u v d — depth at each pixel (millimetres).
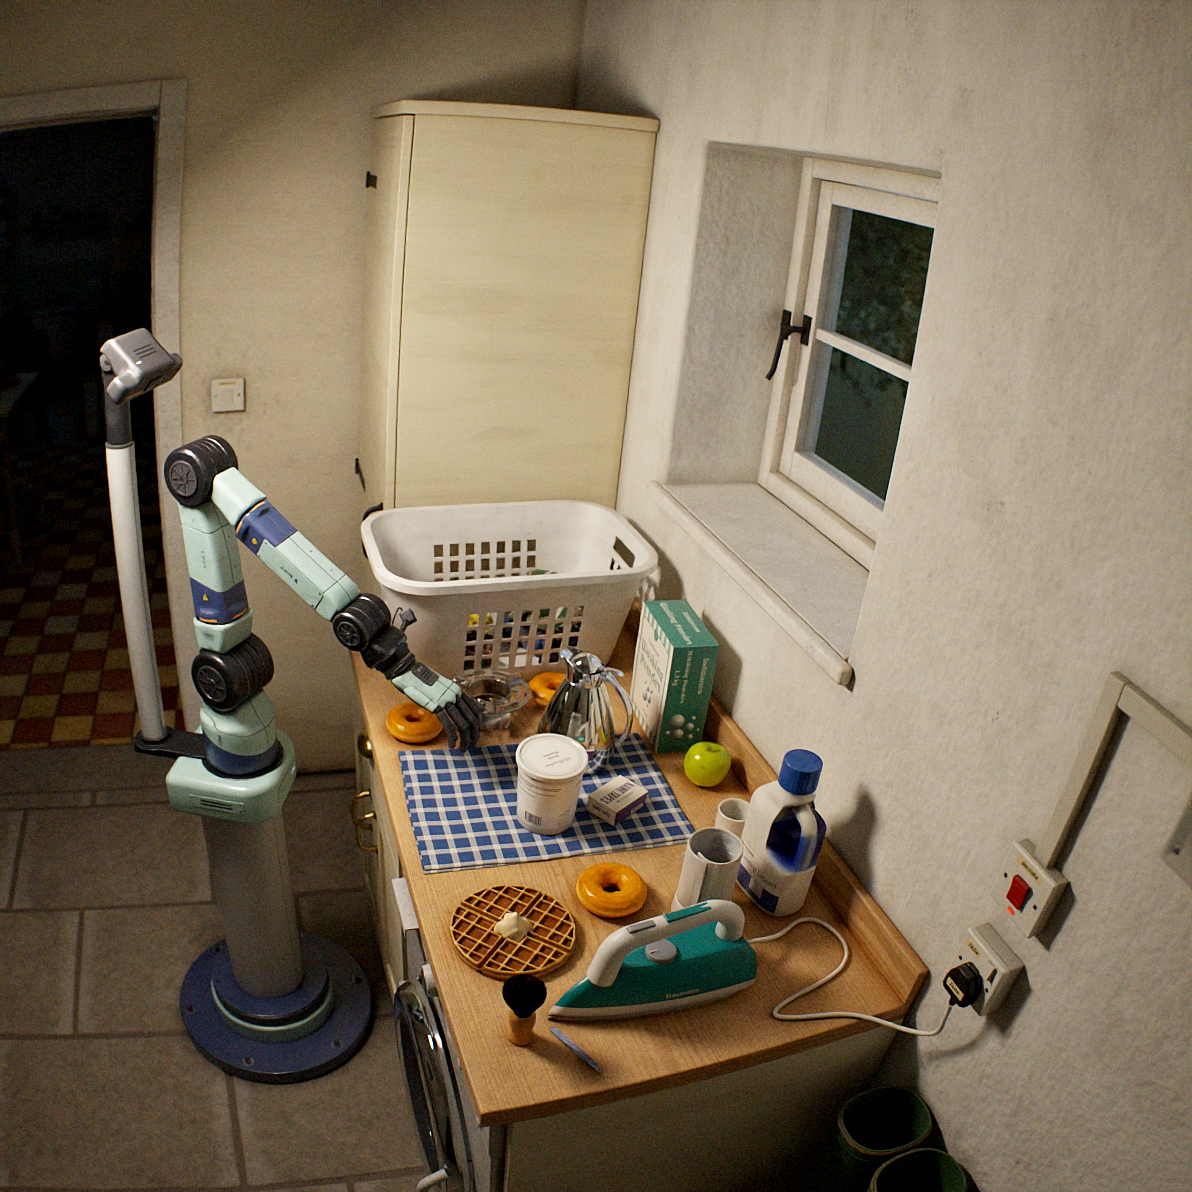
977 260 1028
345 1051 1992
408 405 1948
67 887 2343
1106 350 858
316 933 2368
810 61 1288
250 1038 1966
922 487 1181
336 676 2838
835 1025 1177
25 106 1811
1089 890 913
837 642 1419
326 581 1508
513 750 1692
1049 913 962
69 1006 1978
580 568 2130
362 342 2334
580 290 1949
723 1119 1204
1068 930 941
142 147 5305
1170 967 788
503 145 1756
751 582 1588
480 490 2087
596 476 2160
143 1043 1935
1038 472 978
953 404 1106
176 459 1478
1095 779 912
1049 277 920
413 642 1788
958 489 1113
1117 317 836
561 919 1312
